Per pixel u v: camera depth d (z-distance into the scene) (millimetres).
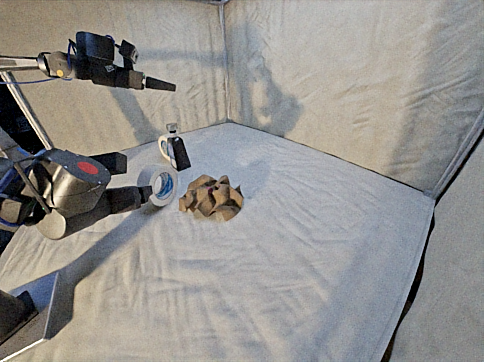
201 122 1152
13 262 301
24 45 497
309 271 300
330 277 285
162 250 350
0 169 134
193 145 883
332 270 296
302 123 790
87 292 261
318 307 243
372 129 546
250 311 246
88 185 160
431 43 337
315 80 644
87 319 224
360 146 608
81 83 661
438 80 358
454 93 341
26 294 234
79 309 236
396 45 395
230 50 975
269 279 293
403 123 460
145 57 776
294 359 188
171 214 448
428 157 437
